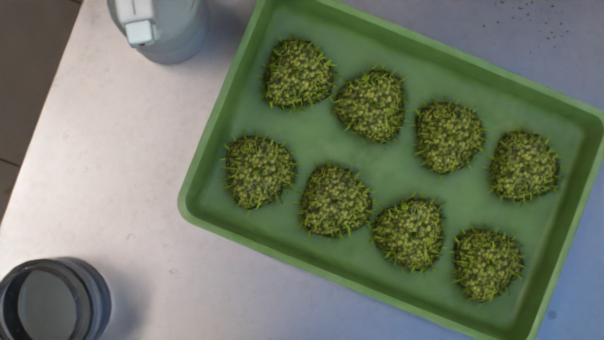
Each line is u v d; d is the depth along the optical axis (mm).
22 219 838
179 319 833
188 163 842
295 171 834
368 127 819
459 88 846
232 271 836
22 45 1736
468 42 851
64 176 841
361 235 837
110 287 834
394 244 817
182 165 842
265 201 823
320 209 815
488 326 829
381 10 853
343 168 825
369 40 847
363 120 821
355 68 847
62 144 842
